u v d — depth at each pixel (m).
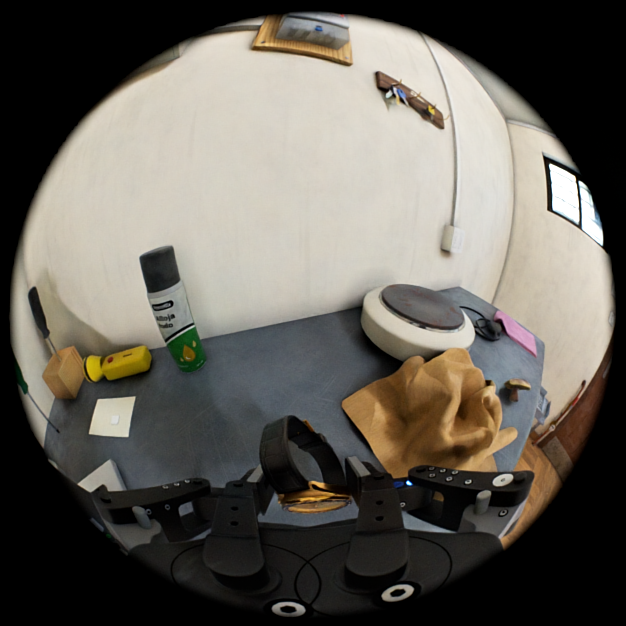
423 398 0.148
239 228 0.245
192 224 0.212
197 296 0.266
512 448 0.098
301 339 0.314
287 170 0.225
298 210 0.265
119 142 0.073
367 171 0.266
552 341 0.501
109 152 0.071
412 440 0.149
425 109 0.191
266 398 0.211
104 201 0.115
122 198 0.134
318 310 0.377
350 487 0.077
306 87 0.142
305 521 0.092
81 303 0.152
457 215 0.394
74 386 0.118
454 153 0.291
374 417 0.177
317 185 0.254
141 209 0.161
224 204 0.218
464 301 0.477
